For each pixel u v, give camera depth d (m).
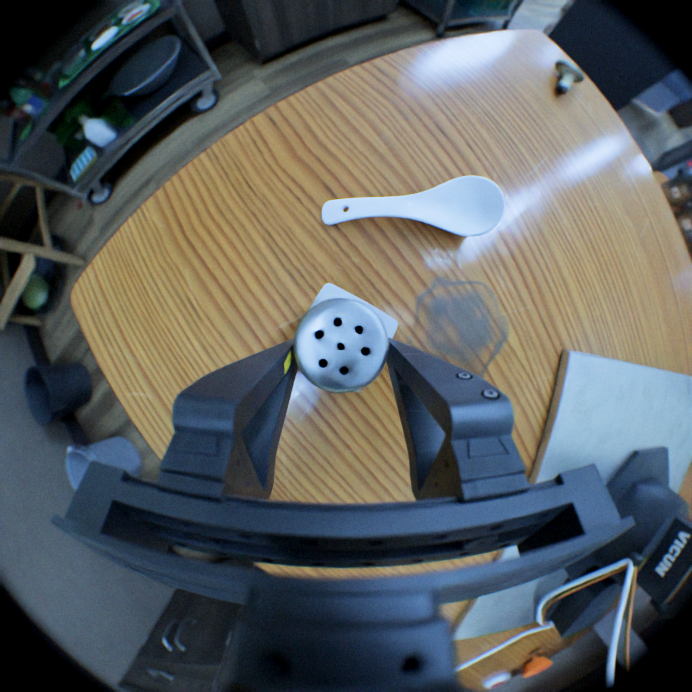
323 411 0.219
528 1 0.759
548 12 0.766
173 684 0.299
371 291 0.211
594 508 0.052
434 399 0.084
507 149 0.201
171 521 0.054
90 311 0.208
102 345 0.212
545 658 0.255
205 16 0.597
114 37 0.323
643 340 0.219
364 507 0.062
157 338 0.212
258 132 0.198
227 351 0.214
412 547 0.070
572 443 0.211
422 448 0.104
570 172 0.203
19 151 0.331
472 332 0.214
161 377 0.215
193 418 0.070
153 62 0.606
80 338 0.929
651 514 0.160
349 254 0.209
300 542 0.056
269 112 0.196
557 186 0.204
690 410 0.215
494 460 0.067
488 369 0.218
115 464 0.808
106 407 0.956
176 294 0.209
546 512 0.056
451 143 0.201
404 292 0.212
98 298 0.208
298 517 0.056
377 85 0.195
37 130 0.336
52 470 0.693
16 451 0.558
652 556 0.141
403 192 0.205
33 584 0.301
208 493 0.058
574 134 0.199
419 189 0.205
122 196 0.881
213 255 0.207
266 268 0.209
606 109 0.193
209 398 0.073
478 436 0.073
